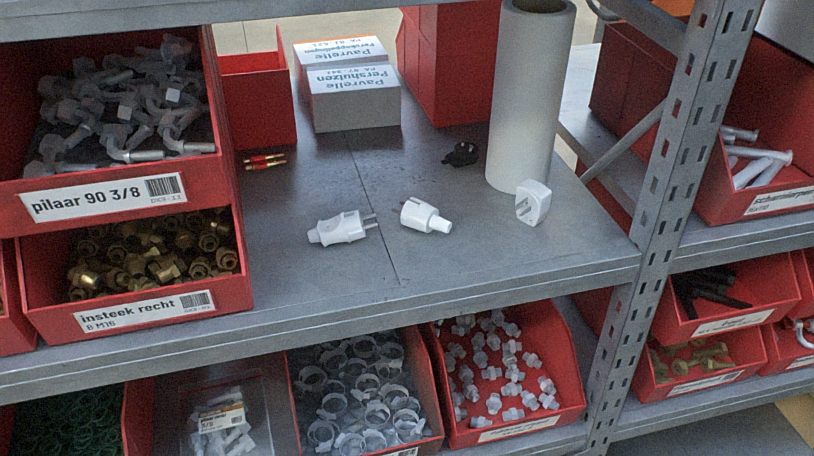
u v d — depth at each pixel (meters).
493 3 0.925
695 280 1.062
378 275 0.758
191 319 0.692
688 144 0.694
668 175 0.718
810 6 1.065
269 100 0.934
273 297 0.728
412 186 0.903
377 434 0.999
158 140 0.702
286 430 1.028
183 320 0.690
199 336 0.682
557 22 0.738
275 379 1.107
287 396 1.080
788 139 0.939
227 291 0.670
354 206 0.866
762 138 0.987
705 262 0.836
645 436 1.434
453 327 1.164
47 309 0.616
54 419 0.997
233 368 1.126
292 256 0.784
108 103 0.764
